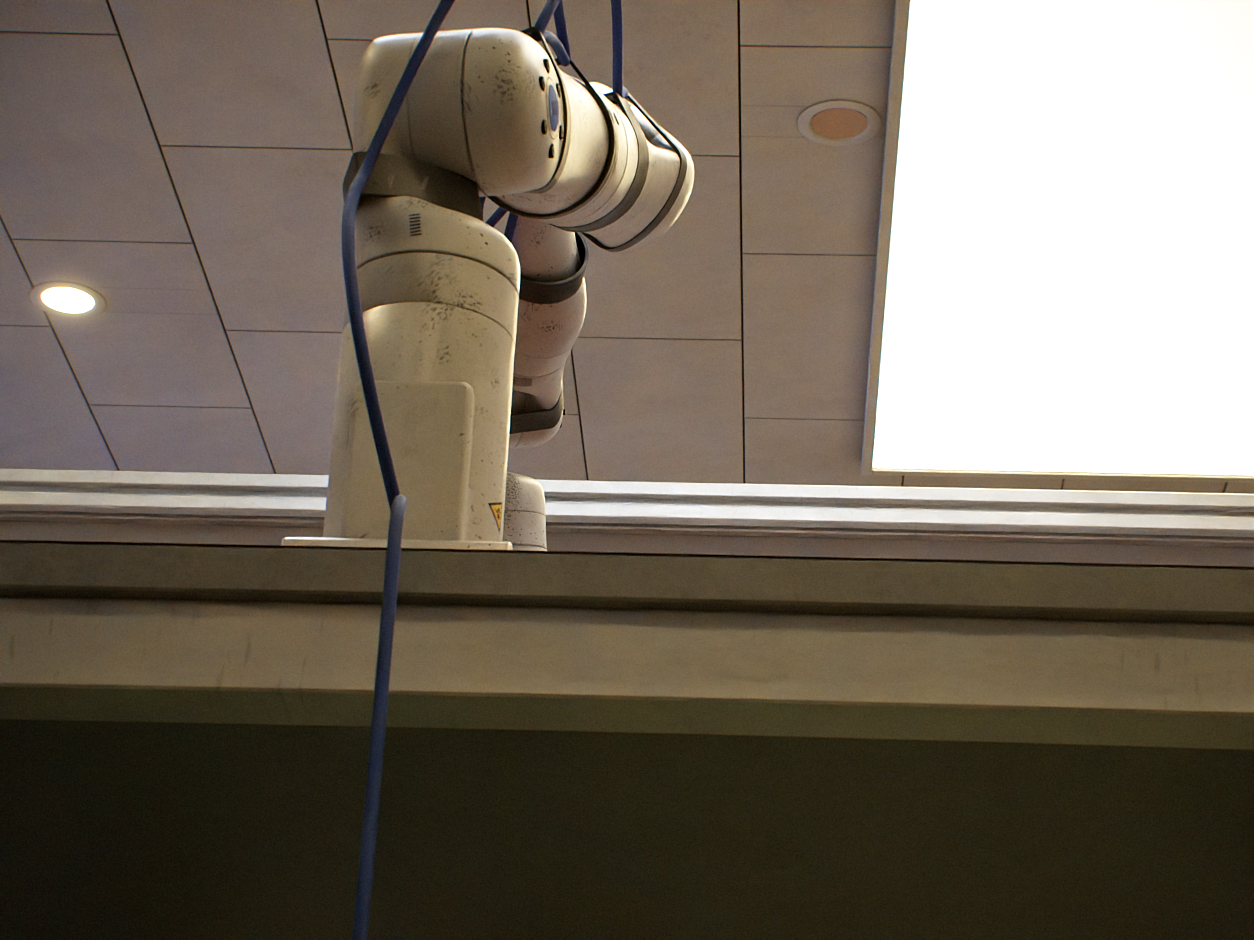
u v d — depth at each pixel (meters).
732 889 1.828
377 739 1.352
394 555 1.392
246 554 1.435
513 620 1.426
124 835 1.775
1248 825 1.677
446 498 1.470
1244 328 4.900
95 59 4.348
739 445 5.429
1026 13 4.103
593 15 4.187
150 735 1.615
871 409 5.209
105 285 4.972
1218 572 1.413
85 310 5.052
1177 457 5.349
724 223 4.698
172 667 1.422
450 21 4.216
